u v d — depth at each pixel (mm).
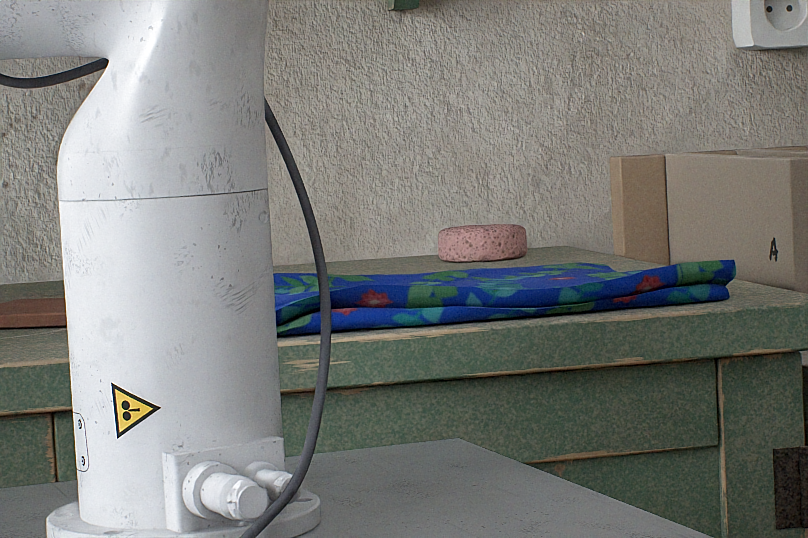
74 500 1023
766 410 1241
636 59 1819
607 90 1815
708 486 1243
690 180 1622
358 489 1012
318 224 1770
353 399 1189
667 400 1228
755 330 1222
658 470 1236
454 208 1794
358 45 1767
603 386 1220
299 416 1183
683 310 1218
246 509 850
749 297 1273
